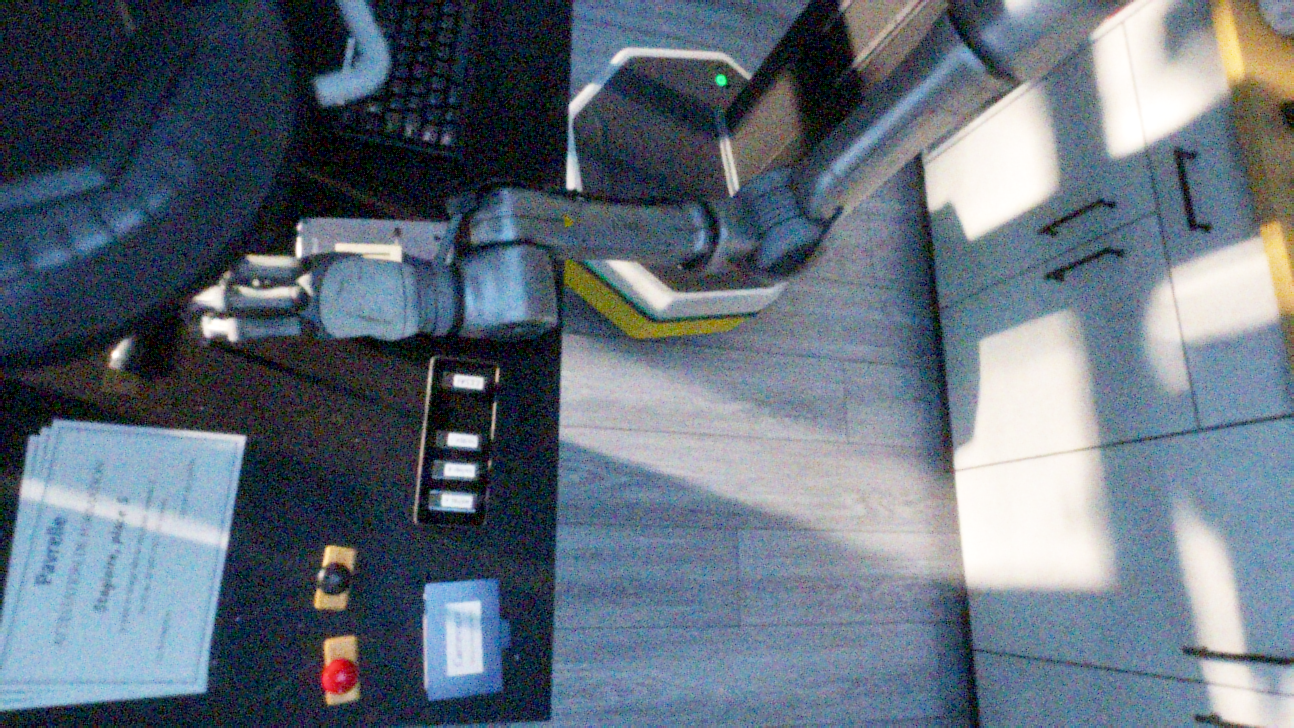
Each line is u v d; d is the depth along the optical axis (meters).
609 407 1.580
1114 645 1.304
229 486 0.671
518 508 0.743
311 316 0.593
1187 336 1.230
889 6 1.035
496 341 0.777
